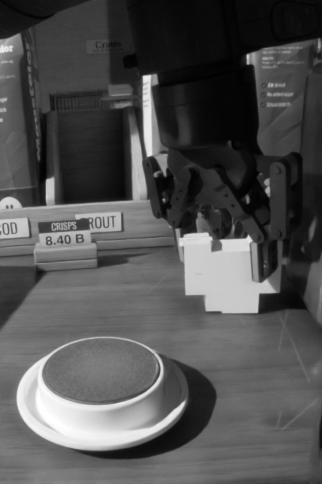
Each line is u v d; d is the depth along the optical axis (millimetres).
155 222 543
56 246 492
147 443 222
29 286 452
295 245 365
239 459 206
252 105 274
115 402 219
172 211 365
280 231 288
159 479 199
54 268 491
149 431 214
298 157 270
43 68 4576
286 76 497
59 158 678
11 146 529
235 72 257
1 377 291
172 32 244
